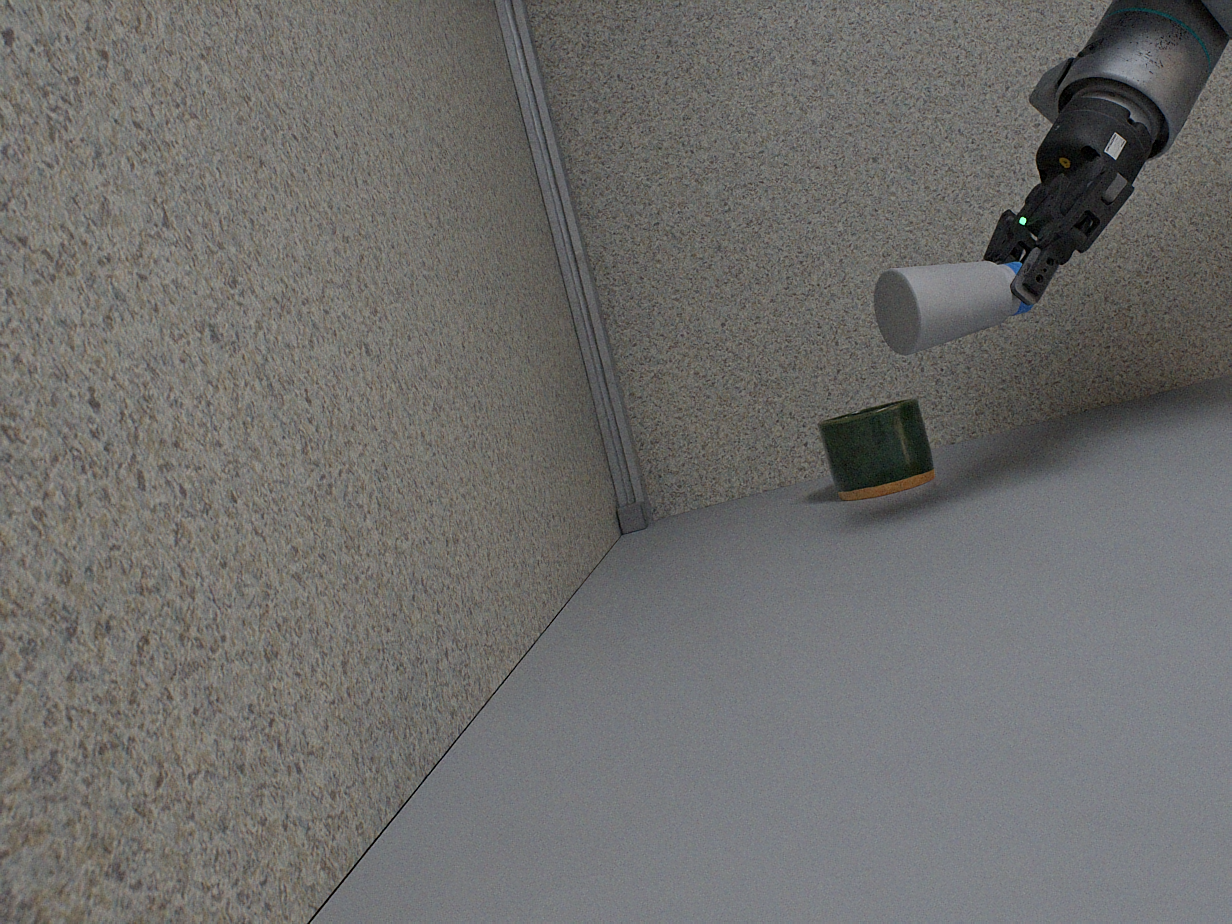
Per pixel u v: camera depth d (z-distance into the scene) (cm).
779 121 116.2
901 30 117.0
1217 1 75.2
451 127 77.7
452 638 50.5
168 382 30.9
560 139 115.3
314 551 38.1
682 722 42.0
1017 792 28.5
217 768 27.8
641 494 111.1
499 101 100.9
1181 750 28.4
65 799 21.5
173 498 29.6
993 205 116.5
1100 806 26.4
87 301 27.5
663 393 114.5
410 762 41.6
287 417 38.7
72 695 22.6
